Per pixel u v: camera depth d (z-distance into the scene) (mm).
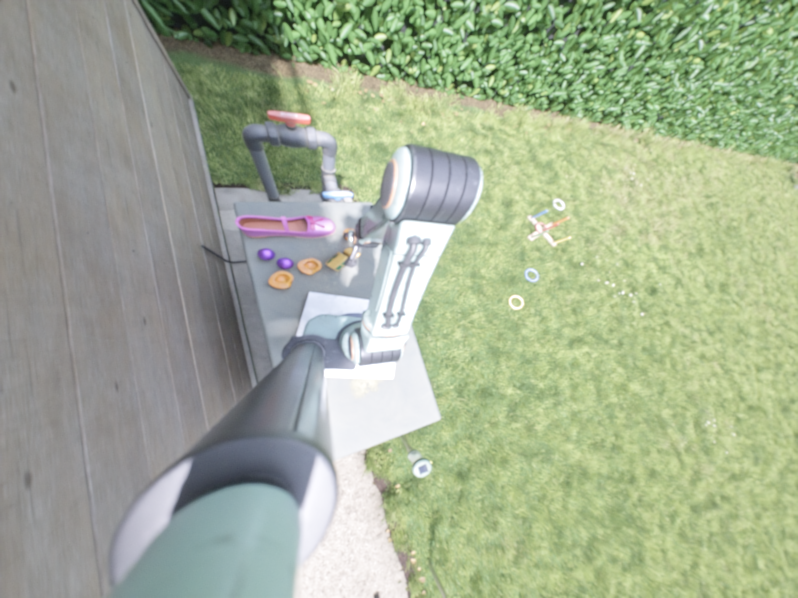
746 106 3113
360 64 1782
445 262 1677
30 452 291
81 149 493
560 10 1597
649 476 1849
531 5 1572
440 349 1499
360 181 1611
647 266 2498
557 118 2521
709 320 2715
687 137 3630
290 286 607
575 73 2142
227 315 1048
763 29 2017
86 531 326
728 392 2515
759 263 3583
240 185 1336
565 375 1807
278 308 605
